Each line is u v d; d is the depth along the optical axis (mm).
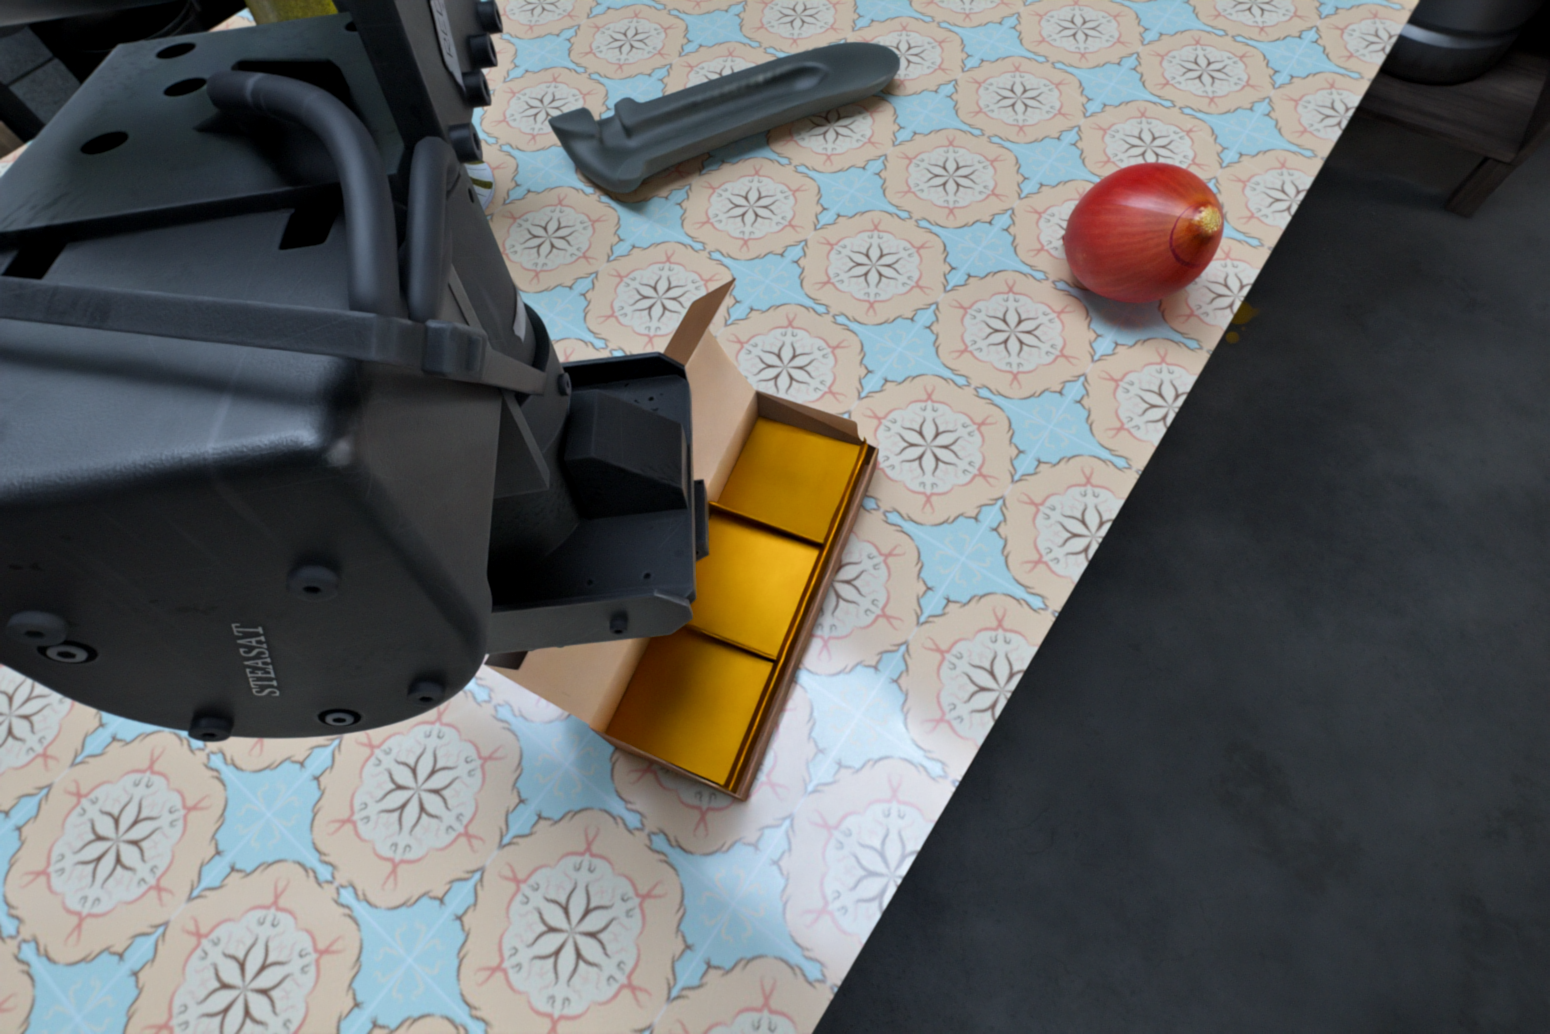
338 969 304
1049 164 492
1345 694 1086
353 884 318
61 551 89
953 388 416
